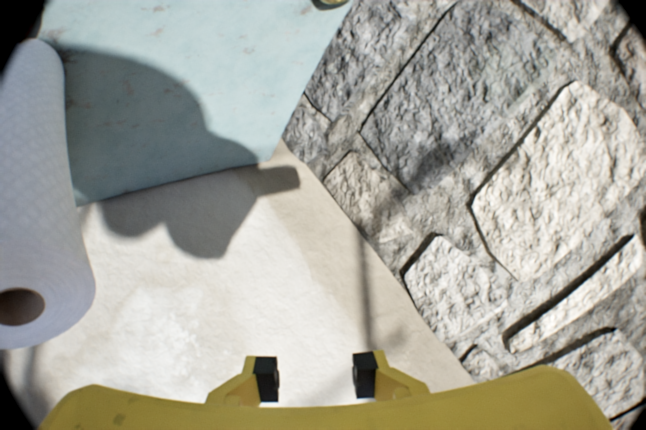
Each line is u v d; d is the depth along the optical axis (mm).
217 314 400
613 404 301
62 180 144
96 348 290
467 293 475
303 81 477
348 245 582
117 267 365
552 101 323
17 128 113
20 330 122
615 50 232
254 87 427
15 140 109
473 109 401
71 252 123
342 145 589
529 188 375
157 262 400
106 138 322
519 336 423
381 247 589
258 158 573
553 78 313
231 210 513
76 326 289
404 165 502
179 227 449
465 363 510
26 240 94
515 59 336
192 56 319
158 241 419
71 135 277
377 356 142
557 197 349
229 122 454
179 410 90
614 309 313
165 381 313
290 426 88
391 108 488
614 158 279
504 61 347
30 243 97
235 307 418
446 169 458
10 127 108
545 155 348
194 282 411
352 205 599
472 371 500
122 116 317
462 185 453
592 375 334
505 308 445
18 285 103
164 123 373
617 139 269
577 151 314
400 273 574
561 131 324
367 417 92
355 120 554
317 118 612
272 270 481
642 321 276
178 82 337
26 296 132
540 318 395
